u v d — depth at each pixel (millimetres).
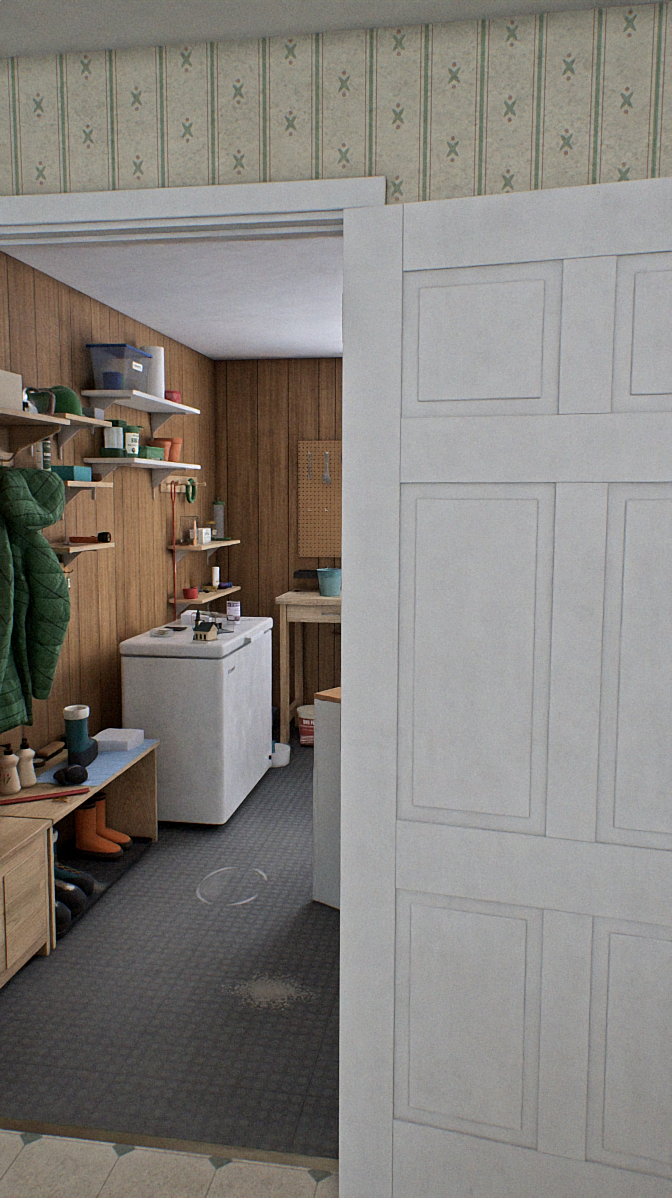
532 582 1649
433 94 1696
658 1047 1667
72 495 3721
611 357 1567
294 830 4049
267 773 4882
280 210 1754
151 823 3905
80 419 3462
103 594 4179
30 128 1831
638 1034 1676
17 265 3362
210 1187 1963
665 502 1567
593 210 1552
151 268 3484
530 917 1719
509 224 1595
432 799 1749
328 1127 2149
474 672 1699
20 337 3392
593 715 1638
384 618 1738
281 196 1751
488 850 1723
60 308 3704
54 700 3722
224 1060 2400
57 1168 2018
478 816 1730
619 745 1632
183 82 1771
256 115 1754
